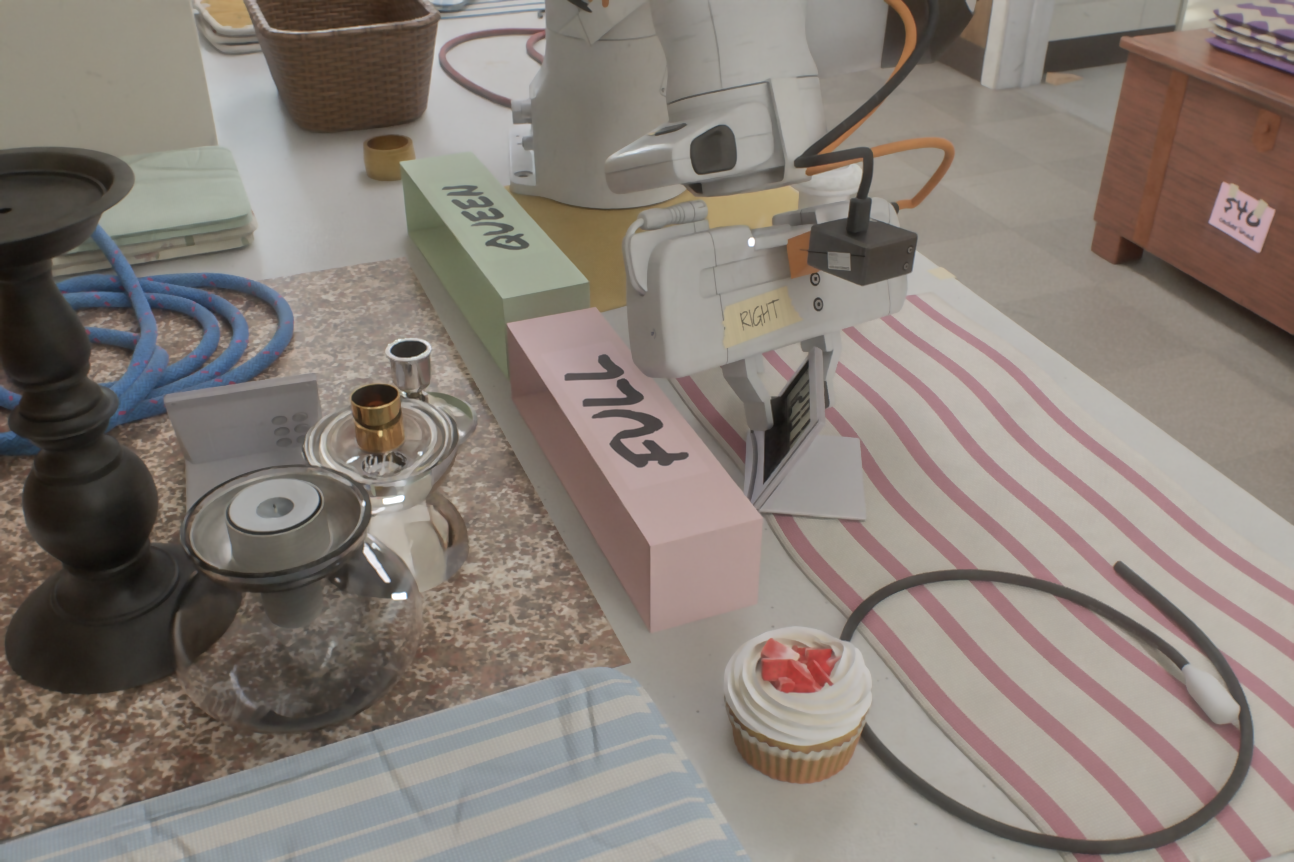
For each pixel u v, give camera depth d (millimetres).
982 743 564
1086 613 638
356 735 568
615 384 722
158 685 595
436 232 1032
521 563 671
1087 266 2669
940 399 813
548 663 607
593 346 759
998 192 3012
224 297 934
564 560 674
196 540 541
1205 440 2106
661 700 588
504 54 1455
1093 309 2504
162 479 737
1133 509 712
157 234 972
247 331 872
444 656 611
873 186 3044
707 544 610
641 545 685
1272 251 2273
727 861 467
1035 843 514
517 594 650
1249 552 679
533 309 813
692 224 688
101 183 534
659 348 669
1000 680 598
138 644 599
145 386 786
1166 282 2605
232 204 996
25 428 553
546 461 755
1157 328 2437
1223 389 2245
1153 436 778
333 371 842
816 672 536
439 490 728
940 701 586
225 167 1063
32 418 551
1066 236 2798
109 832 477
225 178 1039
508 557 676
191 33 1103
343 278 960
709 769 553
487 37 1514
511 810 486
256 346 871
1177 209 2468
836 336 754
